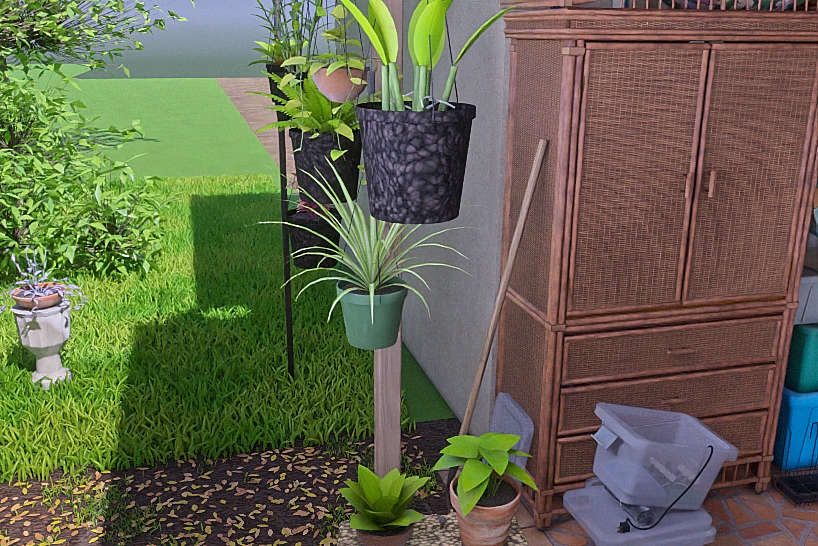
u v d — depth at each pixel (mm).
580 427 2767
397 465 3058
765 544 2795
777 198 2712
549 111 2526
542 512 2819
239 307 4955
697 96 2512
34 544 2767
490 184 3076
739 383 2902
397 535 2124
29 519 2908
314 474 3217
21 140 6481
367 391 3829
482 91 3088
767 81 2566
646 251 2628
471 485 2059
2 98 6188
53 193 5414
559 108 2459
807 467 3295
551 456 2760
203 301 5002
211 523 2892
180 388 3813
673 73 2470
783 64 2562
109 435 3466
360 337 1954
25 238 5616
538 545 2780
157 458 3330
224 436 3424
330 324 4690
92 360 4207
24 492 3072
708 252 2696
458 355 3618
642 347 2741
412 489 2154
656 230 2618
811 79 2609
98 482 3115
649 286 2673
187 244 6584
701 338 2793
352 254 5927
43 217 5533
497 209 3024
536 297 2726
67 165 7872
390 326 1953
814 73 2606
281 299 5233
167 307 5056
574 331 2638
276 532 2842
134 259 6012
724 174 2625
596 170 2492
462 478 2070
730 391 2900
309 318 4887
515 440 2180
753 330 2845
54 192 5416
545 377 2692
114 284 5502
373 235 2011
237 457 3342
